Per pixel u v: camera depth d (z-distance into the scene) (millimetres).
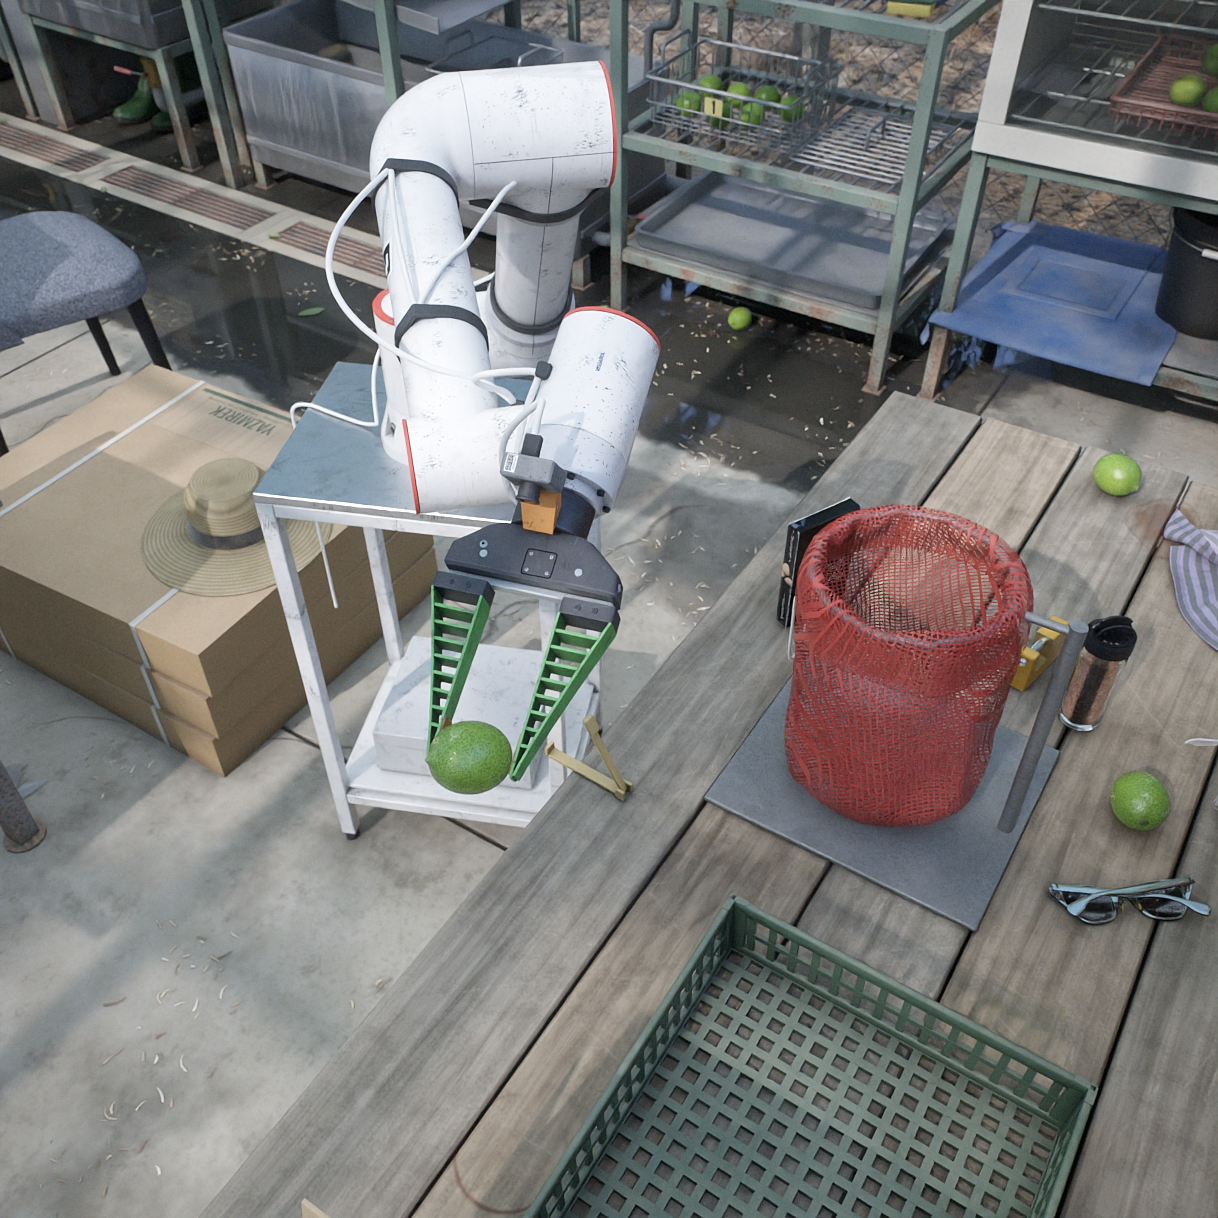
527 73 1152
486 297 1525
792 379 3230
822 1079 950
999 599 1071
